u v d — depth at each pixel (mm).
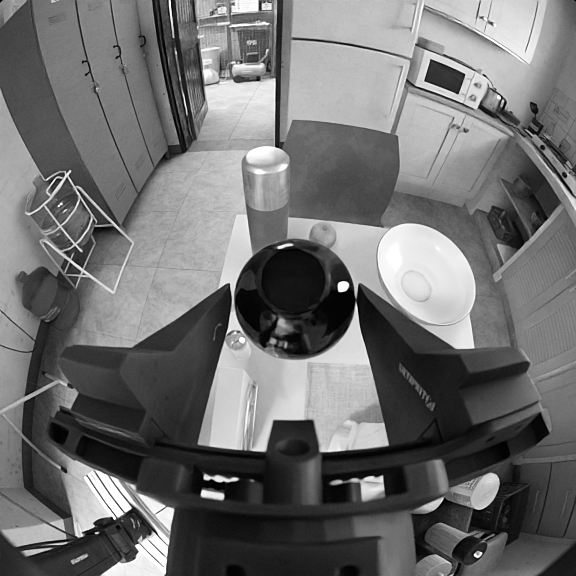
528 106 976
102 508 745
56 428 56
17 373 848
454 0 423
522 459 814
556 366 779
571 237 714
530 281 1087
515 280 1235
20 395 836
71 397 1024
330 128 779
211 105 2512
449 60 770
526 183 1153
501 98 892
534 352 989
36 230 1011
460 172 1455
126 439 55
